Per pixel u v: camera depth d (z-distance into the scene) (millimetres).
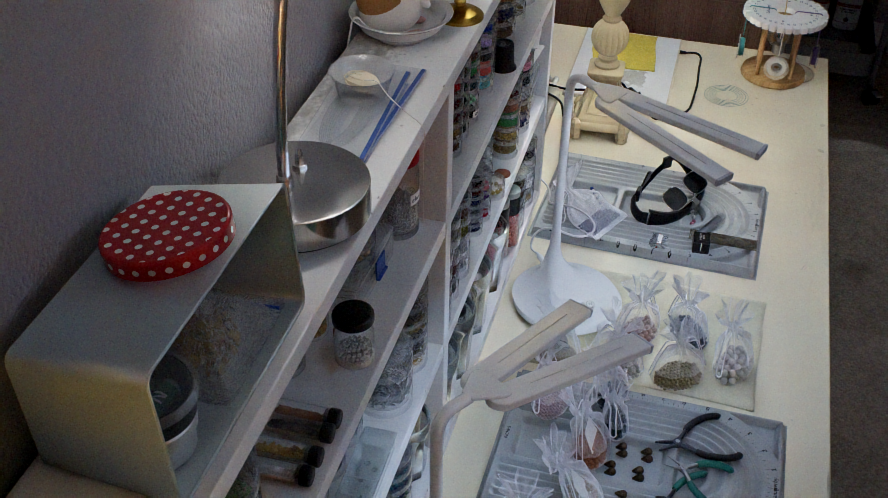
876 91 3468
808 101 2020
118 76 682
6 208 593
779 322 1526
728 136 1306
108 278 624
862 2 3651
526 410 1372
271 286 742
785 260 1638
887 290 2764
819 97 2032
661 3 2267
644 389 1417
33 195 615
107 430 582
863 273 2818
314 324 739
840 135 3359
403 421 1111
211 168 838
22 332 628
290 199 794
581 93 2014
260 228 714
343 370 932
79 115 647
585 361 1017
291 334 720
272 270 733
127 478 602
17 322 621
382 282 1027
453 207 1129
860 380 2504
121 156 703
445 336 1202
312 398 905
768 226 1706
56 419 593
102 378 558
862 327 2651
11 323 616
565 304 1102
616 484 1276
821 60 2150
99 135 672
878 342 2608
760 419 1359
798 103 2014
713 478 1282
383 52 1038
